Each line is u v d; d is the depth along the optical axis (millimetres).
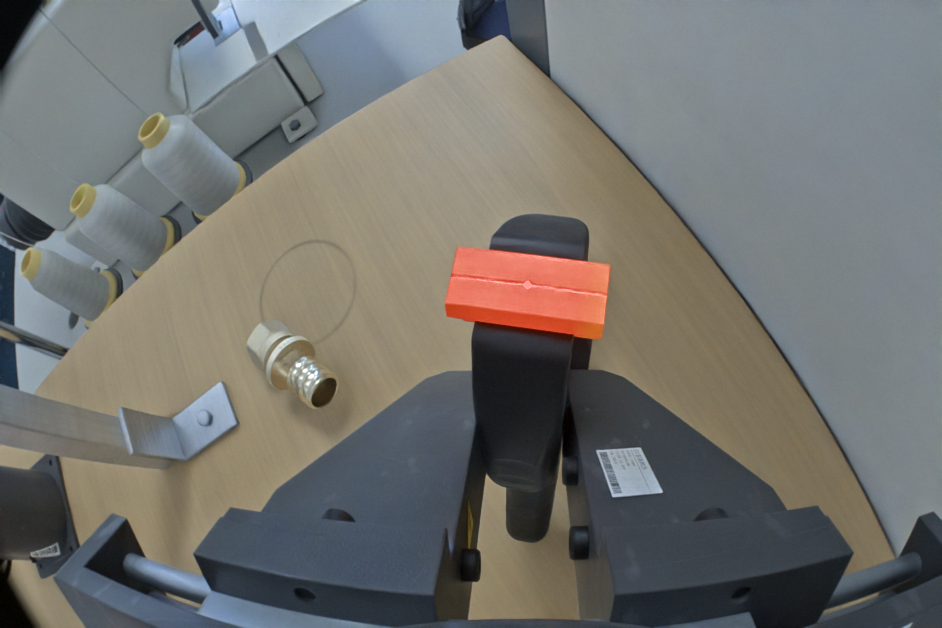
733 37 140
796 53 118
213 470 241
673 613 51
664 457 90
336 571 54
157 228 369
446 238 263
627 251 249
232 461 241
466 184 271
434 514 76
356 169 284
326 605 53
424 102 293
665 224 251
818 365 205
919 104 86
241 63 398
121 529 62
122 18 263
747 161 179
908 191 107
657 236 250
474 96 290
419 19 512
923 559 54
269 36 405
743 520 60
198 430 245
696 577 51
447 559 62
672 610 51
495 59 298
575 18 224
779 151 156
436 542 60
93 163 354
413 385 242
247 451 242
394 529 63
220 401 248
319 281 265
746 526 59
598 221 256
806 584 50
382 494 81
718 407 222
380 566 55
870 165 117
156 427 229
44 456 253
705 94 176
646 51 192
